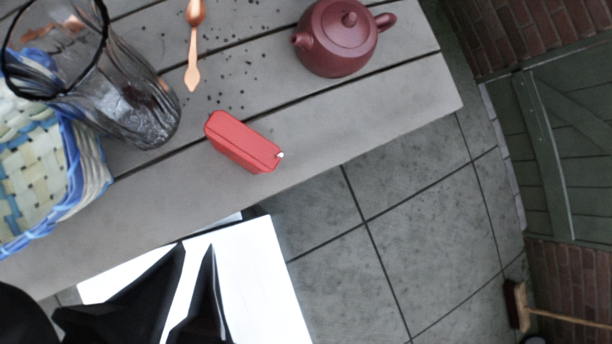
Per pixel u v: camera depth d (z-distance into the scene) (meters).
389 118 0.387
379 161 1.204
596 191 0.932
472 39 1.246
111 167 0.303
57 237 0.283
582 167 0.967
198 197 0.327
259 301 0.423
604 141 0.825
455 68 1.318
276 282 0.430
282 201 1.105
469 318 1.315
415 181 1.243
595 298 1.034
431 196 1.263
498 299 1.368
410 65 0.398
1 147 0.248
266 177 0.347
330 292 1.140
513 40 1.050
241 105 0.341
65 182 0.286
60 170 0.286
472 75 1.347
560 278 1.230
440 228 1.272
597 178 0.913
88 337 0.105
